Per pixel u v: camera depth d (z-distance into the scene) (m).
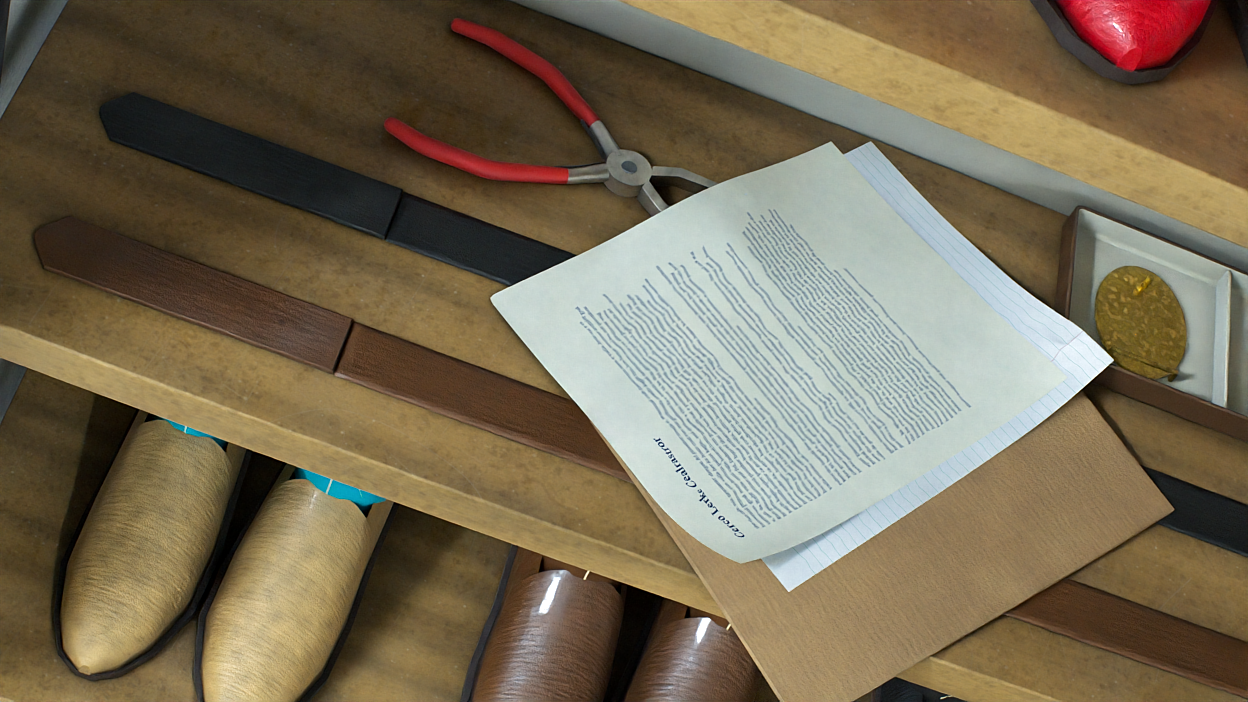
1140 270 1.371
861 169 1.355
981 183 1.382
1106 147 0.851
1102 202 1.377
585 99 1.319
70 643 1.447
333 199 1.210
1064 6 0.865
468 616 1.587
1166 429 1.307
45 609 1.485
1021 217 1.375
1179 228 1.380
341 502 1.486
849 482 1.201
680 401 1.198
